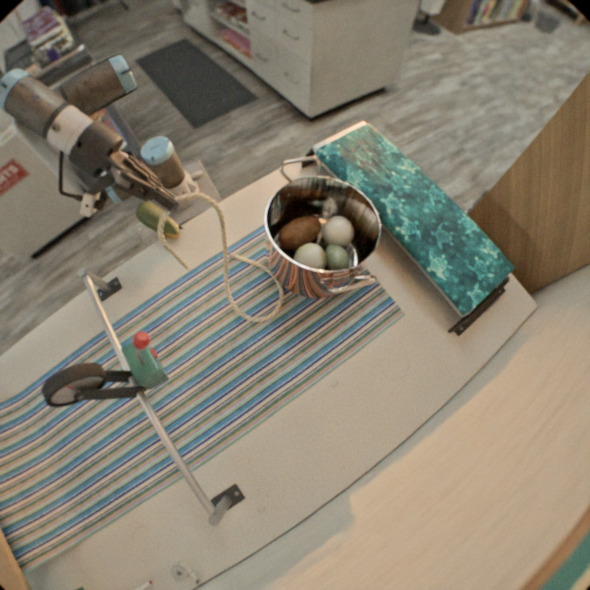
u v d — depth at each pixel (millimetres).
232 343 672
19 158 1141
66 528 522
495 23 2692
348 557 348
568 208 606
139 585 500
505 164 1945
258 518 557
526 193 692
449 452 435
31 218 1437
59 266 1681
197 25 2293
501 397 464
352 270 569
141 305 699
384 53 1743
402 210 671
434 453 468
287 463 594
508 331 679
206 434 610
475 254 637
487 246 644
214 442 605
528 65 2469
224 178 1867
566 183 576
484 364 655
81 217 1689
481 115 2116
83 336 675
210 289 712
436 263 630
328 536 438
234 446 604
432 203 679
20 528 475
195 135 2000
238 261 734
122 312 695
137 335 403
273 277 712
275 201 628
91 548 521
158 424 513
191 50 2383
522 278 864
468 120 2086
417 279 721
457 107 2134
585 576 118
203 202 884
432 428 569
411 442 581
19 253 1542
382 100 2128
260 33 1686
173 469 585
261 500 569
